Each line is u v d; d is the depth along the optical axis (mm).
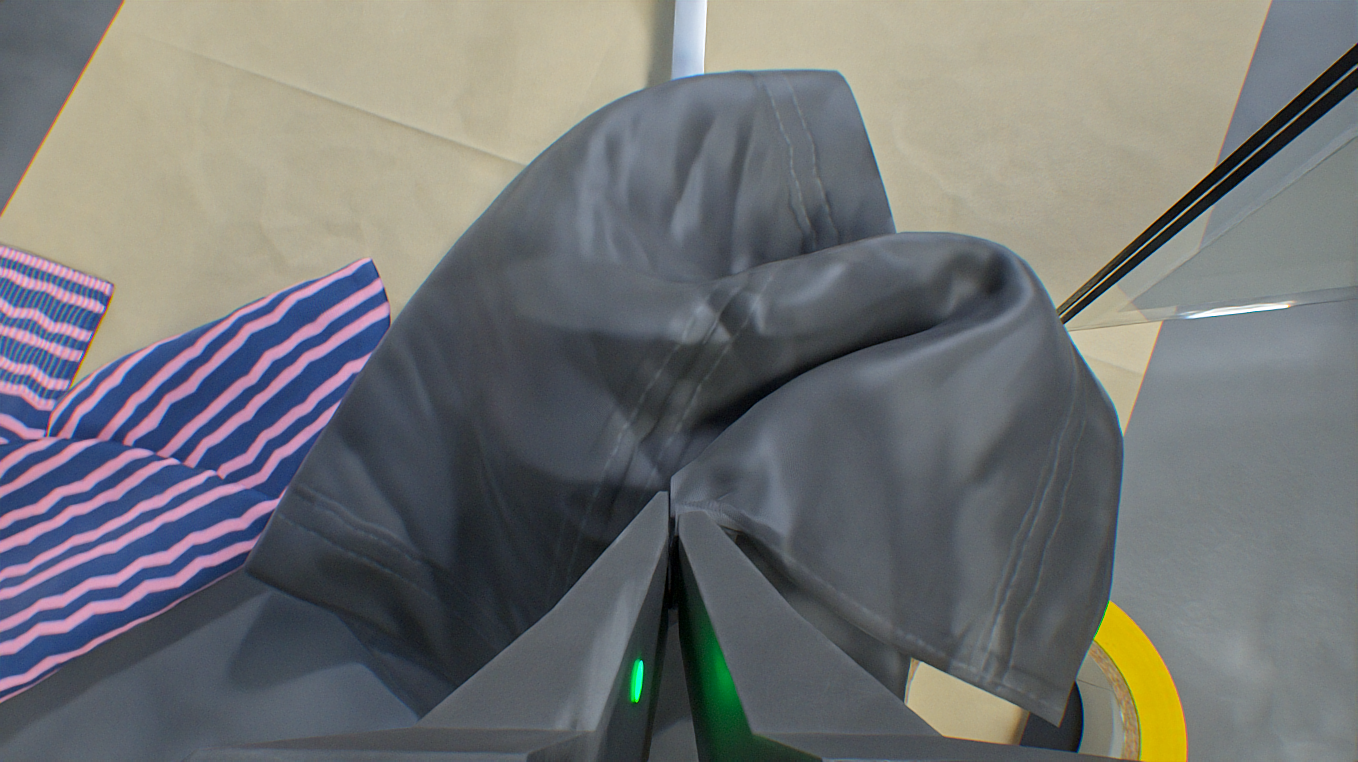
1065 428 150
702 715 99
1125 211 184
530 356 152
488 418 163
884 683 139
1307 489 167
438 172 211
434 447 178
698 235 178
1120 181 186
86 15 241
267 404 196
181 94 228
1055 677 144
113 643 197
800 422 131
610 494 146
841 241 187
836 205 187
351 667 188
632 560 101
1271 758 158
